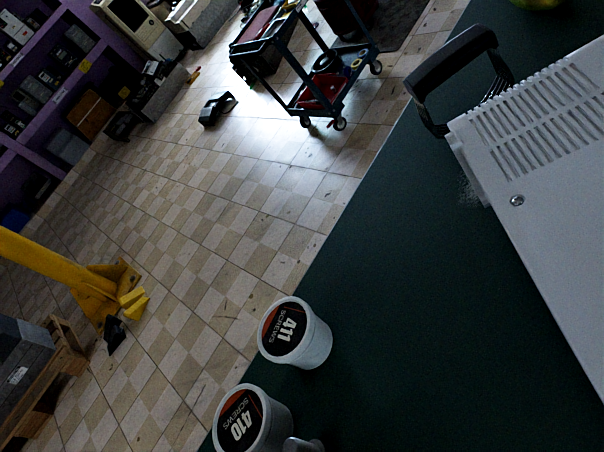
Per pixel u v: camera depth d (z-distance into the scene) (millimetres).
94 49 4526
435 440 408
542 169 345
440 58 516
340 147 2094
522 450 364
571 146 341
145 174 3474
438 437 408
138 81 4806
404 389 453
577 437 348
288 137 2440
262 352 514
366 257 583
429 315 482
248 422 473
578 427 351
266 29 1882
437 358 450
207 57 4192
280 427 483
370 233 602
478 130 410
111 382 2174
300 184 2126
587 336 265
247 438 463
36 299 3423
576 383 367
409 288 517
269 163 2410
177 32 4432
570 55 391
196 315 2053
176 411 1779
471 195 536
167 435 1735
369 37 2092
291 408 523
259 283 1906
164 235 2698
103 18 4330
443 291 488
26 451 2295
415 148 640
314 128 2328
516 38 639
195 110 3584
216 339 1874
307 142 2294
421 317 486
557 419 362
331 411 489
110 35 4596
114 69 4979
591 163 323
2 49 4435
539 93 391
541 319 410
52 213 4488
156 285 2426
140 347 2188
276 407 495
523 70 596
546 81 390
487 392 404
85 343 2555
